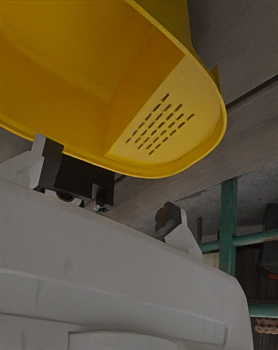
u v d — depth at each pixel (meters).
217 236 1.848
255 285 1.879
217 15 0.109
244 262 1.963
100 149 0.195
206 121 0.149
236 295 0.141
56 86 0.156
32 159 0.082
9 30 0.116
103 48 0.135
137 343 0.074
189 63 0.105
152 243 0.103
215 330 0.126
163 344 0.081
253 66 0.141
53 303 0.075
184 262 0.115
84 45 0.132
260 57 0.133
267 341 1.787
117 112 0.172
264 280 1.778
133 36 0.126
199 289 0.119
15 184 0.070
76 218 0.082
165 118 0.150
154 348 0.078
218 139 0.157
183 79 0.116
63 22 0.115
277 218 1.276
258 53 0.130
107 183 0.309
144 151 0.190
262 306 0.301
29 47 0.130
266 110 0.182
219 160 0.270
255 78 0.151
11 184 0.069
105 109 0.185
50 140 0.089
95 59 0.144
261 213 1.426
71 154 0.184
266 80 0.151
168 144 0.179
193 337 0.114
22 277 0.070
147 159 0.202
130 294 0.092
